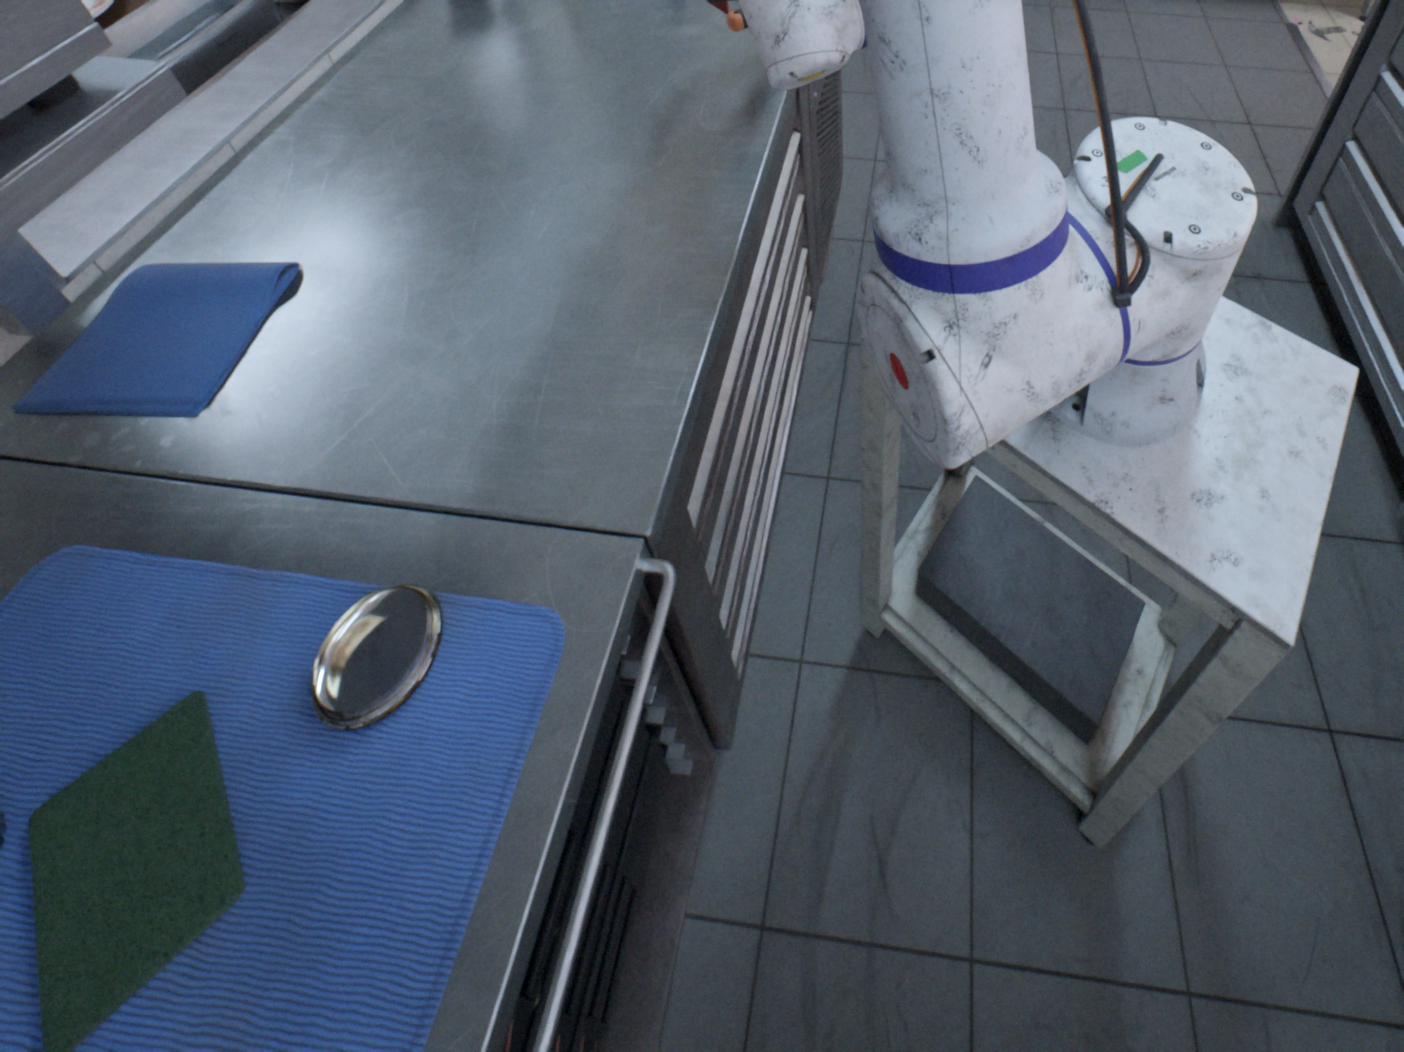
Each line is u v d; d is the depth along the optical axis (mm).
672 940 995
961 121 526
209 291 882
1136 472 741
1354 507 1560
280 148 1085
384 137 1108
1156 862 1151
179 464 741
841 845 1157
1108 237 634
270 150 1082
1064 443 762
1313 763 1245
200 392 792
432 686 608
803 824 1174
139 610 643
